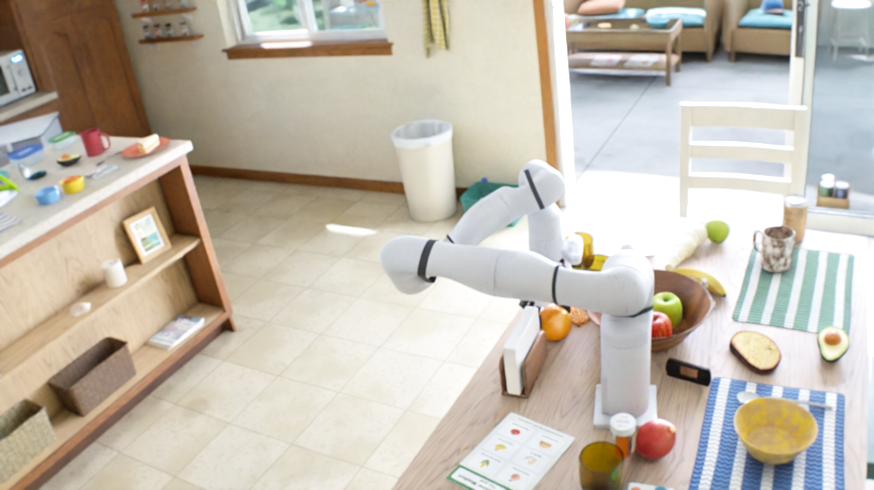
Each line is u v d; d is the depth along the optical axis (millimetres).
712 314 1640
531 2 3427
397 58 3926
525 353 1486
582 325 1672
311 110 4382
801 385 1383
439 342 2971
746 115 2284
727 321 1608
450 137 3803
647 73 5908
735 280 1749
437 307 3206
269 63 4359
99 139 2834
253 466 2450
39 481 2438
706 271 1804
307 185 4676
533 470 1295
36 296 2509
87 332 2726
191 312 3181
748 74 5592
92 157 2834
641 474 1251
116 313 2846
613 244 1975
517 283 1292
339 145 4411
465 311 3149
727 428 1313
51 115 3807
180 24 4461
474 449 1364
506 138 3853
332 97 4260
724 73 5681
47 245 2532
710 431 1313
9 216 2359
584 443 1341
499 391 1510
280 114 4514
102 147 2851
